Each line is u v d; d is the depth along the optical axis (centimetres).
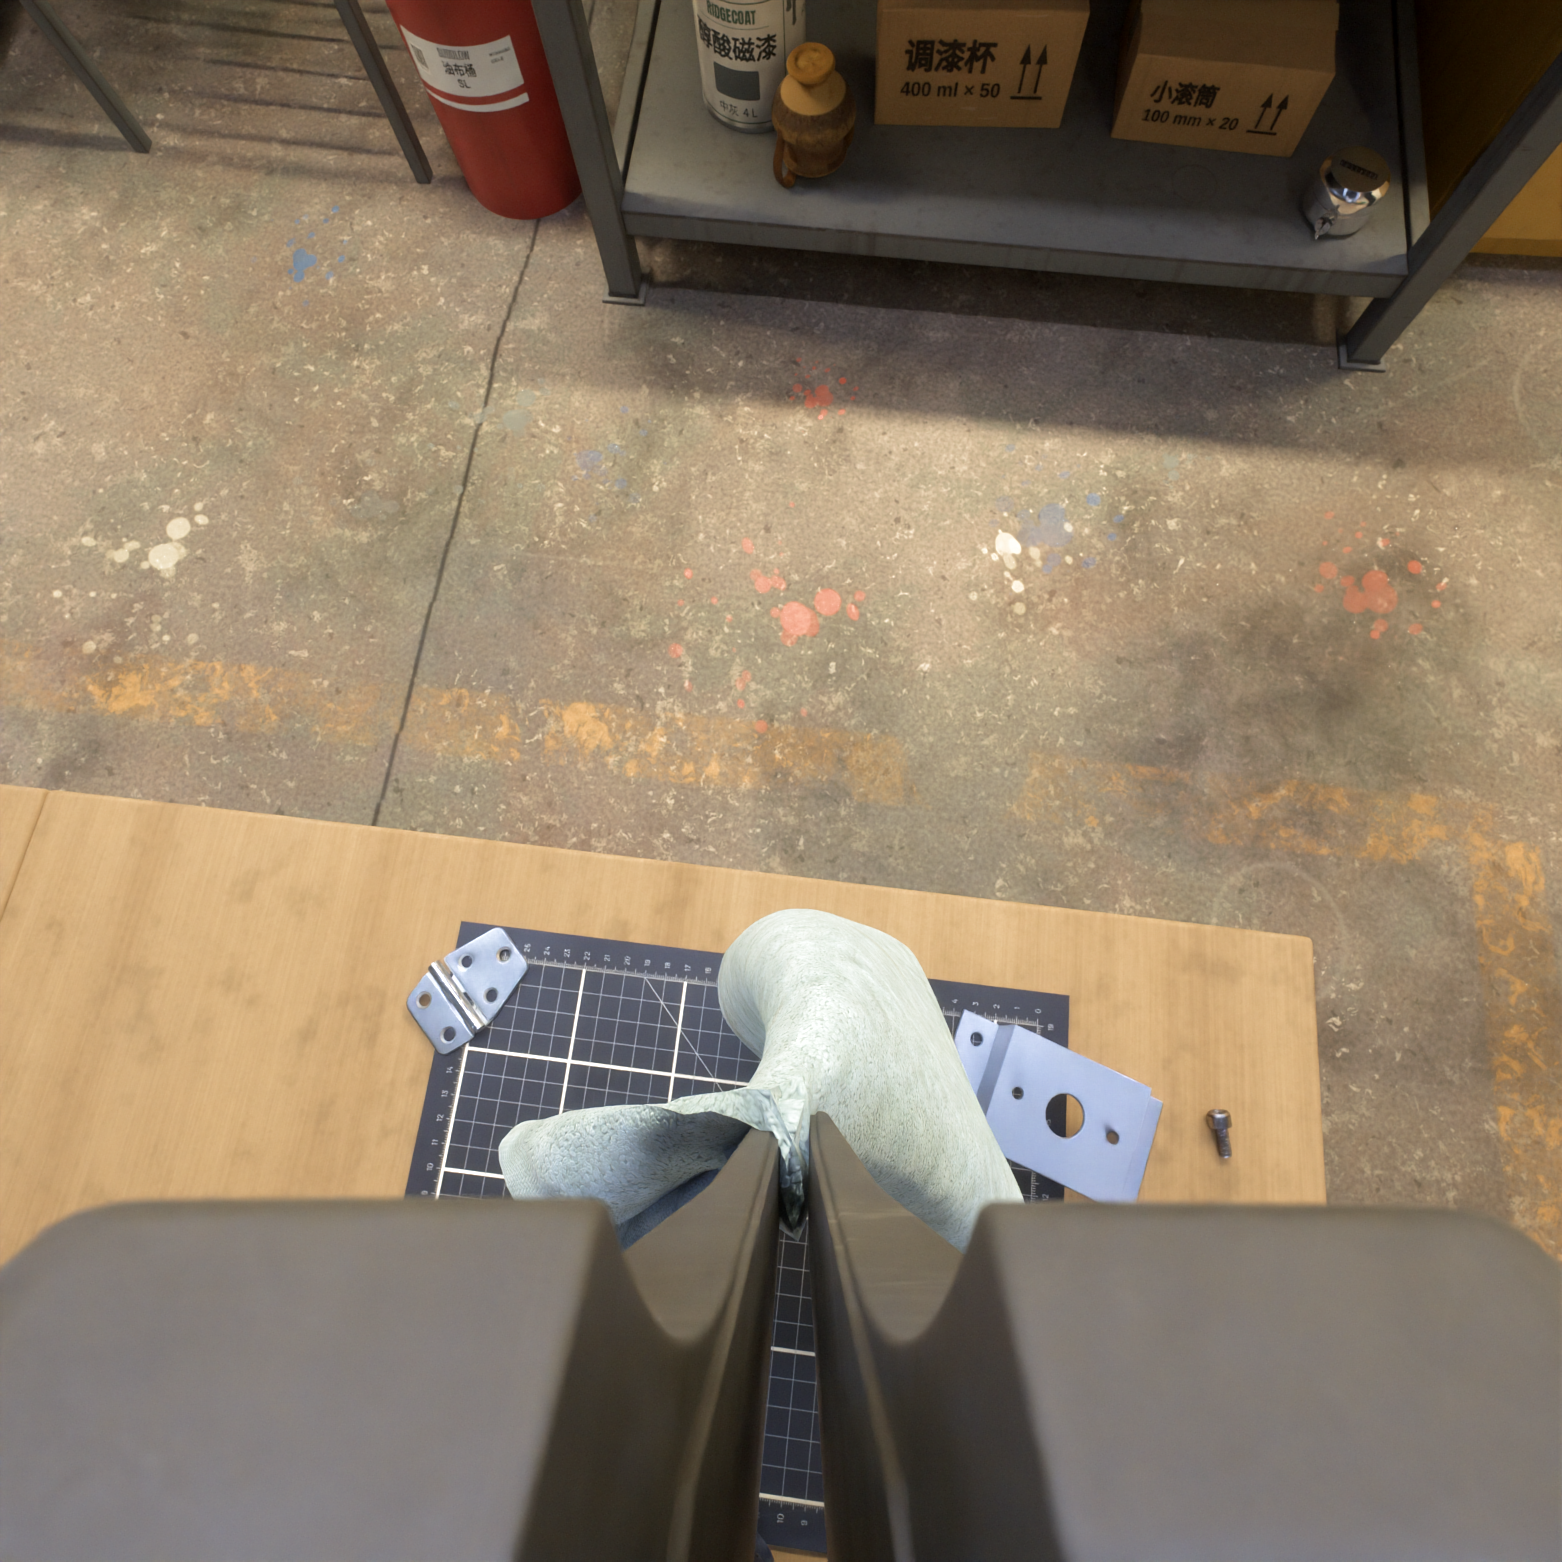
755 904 44.0
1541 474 141.3
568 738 131.1
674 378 147.9
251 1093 41.9
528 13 130.0
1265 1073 41.7
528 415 146.2
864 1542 6.2
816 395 146.7
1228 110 133.3
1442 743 129.6
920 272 153.3
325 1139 41.3
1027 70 132.8
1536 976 120.6
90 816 45.6
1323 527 139.2
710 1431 5.5
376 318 151.8
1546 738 129.6
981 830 126.7
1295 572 137.2
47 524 141.5
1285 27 129.4
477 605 137.0
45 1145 41.4
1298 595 136.1
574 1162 15.2
